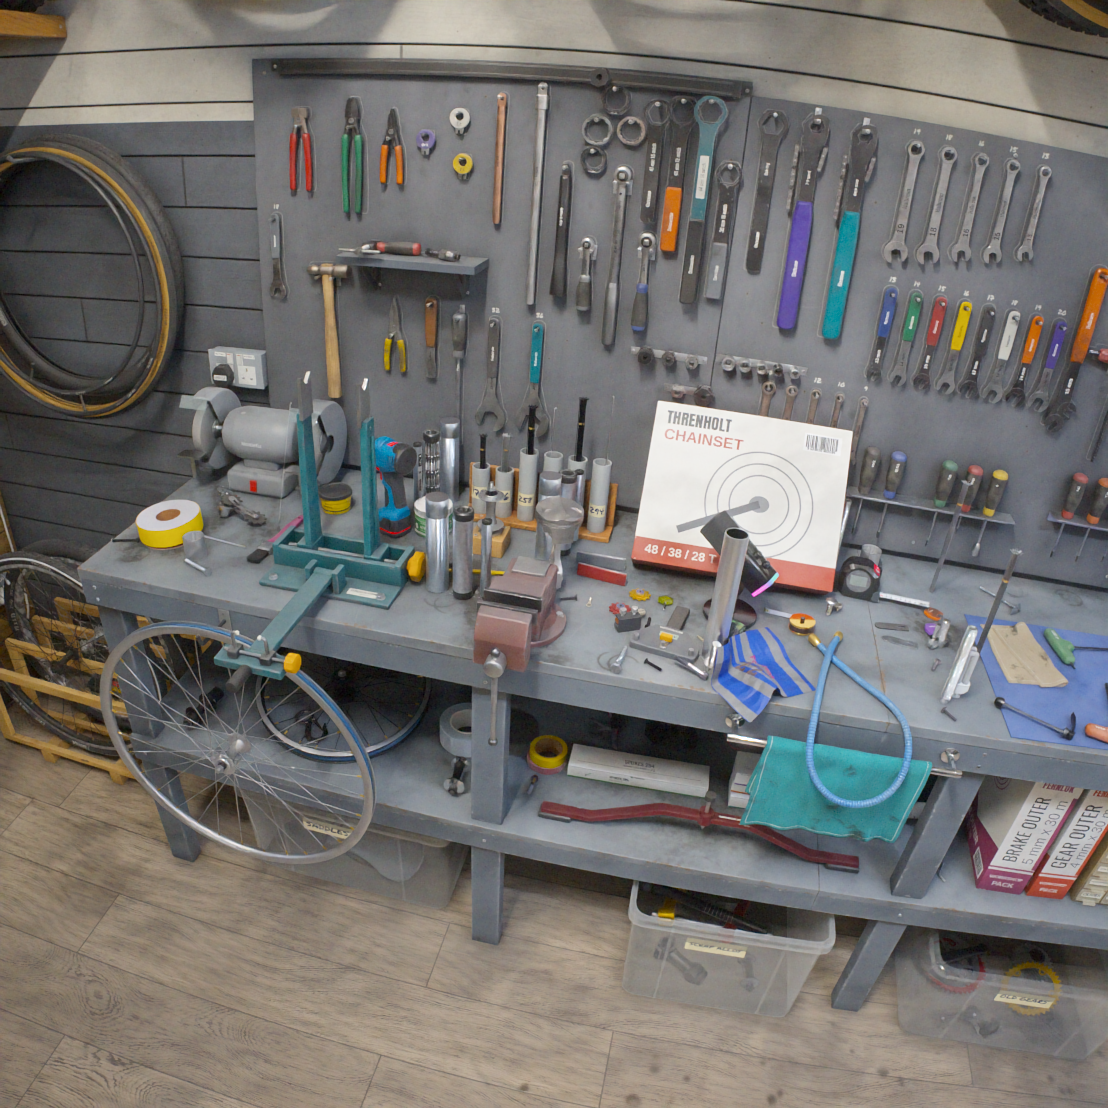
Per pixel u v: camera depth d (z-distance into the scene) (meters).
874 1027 1.777
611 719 1.983
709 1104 1.611
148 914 1.883
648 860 1.645
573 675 1.425
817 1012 1.811
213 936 1.859
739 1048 1.728
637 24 1.410
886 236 1.497
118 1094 1.497
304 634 1.507
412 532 1.769
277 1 1.491
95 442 2.135
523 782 1.807
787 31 1.366
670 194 1.521
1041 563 1.757
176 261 1.767
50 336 1.994
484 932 1.908
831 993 1.849
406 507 1.725
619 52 1.442
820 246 1.534
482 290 1.712
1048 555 1.744
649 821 1.735
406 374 1.841
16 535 2.381
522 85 1.488
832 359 1.639
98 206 1.792
